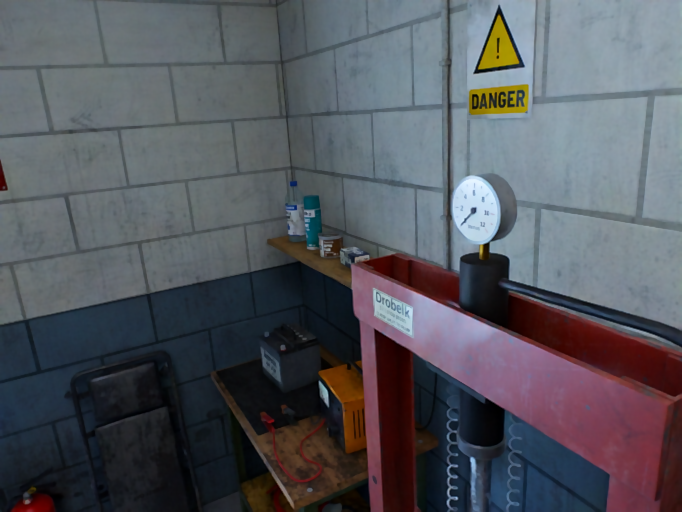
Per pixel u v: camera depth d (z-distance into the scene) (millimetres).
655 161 877
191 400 2306
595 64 940
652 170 885
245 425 1780
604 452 583
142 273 2078
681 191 849
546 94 1044
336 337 2213
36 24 1727
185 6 1936
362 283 1021
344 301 2074
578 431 610
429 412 1668
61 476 2100
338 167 1898
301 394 1945
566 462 1189
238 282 2289
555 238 1093
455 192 781
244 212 2229
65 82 1803
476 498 895
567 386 612
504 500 1416
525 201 1148
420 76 1383
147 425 2079
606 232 985
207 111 2060
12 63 1719
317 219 1912
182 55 1968
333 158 1919
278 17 2106
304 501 1428
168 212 2074
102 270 2001
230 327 2318
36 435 2018
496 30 1119
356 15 1600
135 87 1914
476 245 1317
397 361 1160
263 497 2235
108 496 2217
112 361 2097
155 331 2158
